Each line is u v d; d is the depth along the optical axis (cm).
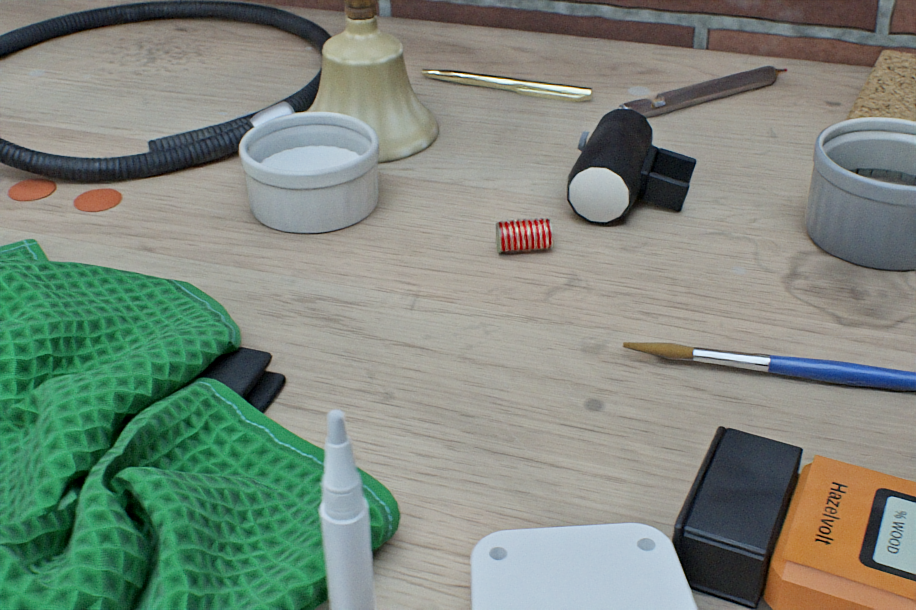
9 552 32.8
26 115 69.4
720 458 39.6
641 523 40.8
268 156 60.6
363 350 49.5
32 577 32.6
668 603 35.1
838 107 69.3
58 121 68.7
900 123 57.2
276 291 53.3
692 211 59.1
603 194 56.4
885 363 48.4
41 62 76.2
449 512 41.3
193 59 76.4
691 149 64.9
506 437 44.7
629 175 56.5
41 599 32.0
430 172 62.9
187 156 62.7
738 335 50.1
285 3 85.1
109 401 40.5
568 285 53.5
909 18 72.4
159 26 81.5
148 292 50.1
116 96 71.6
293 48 77.9
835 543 36.4
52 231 58.0
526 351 49.3
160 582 34.3
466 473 43.0
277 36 79.7
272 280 54.1
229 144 63.6
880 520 37.2
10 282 46.3
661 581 35.9
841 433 44.7
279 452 42.8
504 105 70.0
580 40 78.6
